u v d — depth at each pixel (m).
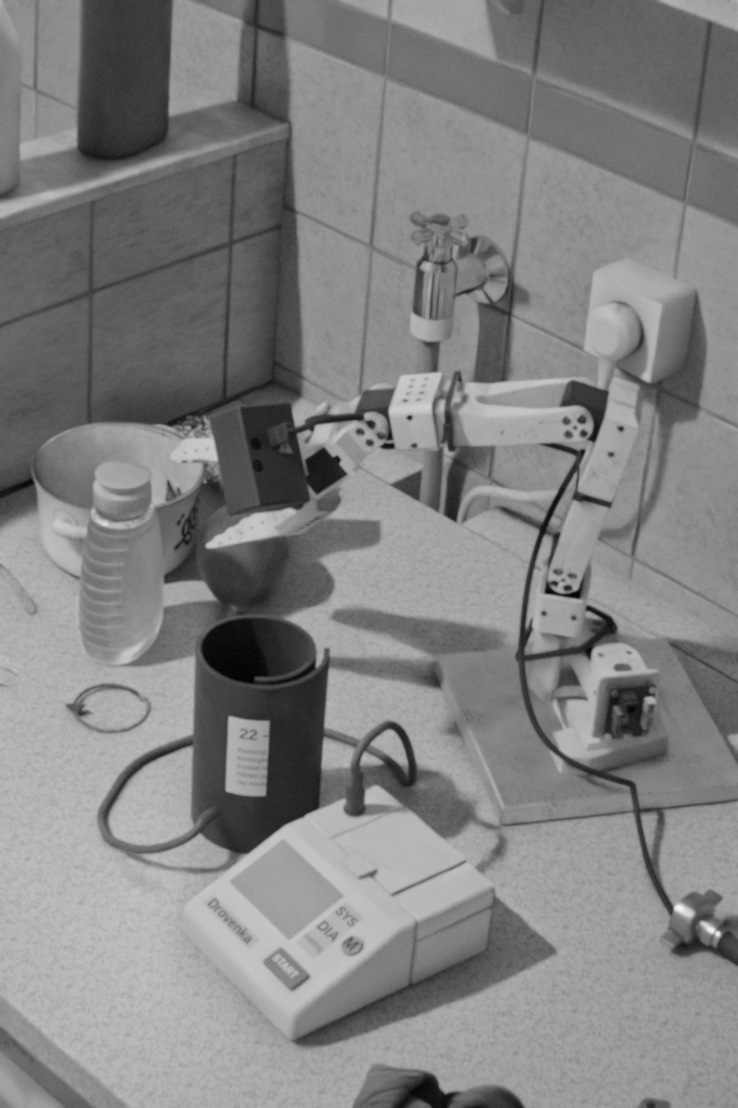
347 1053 1.311
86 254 1.768
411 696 1.621
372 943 1.321
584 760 1.521
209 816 1.438
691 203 1.596
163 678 1.617
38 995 1.331
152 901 1.413
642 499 1.737
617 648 1.530
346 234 1.872
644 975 1.386
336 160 1.848
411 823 1.407
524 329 1.762
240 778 1.426
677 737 1.572
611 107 1.620
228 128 1.853
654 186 1.615
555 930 1.417
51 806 1.485
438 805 1.517
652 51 1.571
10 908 1.396
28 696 1.586
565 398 1.446
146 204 1.793
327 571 1.752
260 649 1.466
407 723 1.593
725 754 1.559
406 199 1.805
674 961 1.398
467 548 1.794
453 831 1.495
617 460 1.446
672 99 1.574
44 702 1.582
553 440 1.447
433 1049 1.319
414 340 1.857
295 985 1.310
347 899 1.347
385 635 1.684
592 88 1.623
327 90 1.826
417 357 1.861
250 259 1.914
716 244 1.593
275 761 1.421
